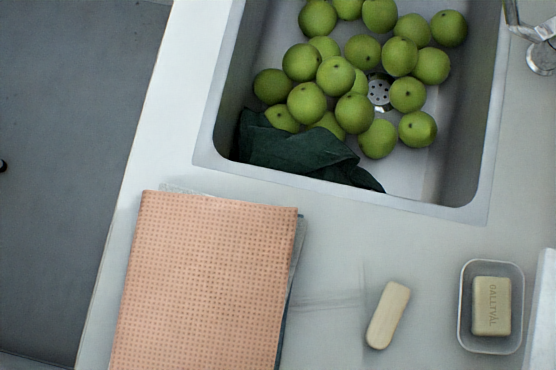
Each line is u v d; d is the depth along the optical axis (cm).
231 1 110.7
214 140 108.5
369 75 135.5
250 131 122.8
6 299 190.7
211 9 110.4
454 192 118.4
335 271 100.6
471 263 98.8
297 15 138.7
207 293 92.2
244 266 93.0
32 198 197.6
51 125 202.8
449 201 120.7
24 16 211.3
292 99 122.5
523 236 101.8
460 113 126.6
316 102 121.7
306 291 99.9
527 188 103.5
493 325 95.4
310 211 102.7
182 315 91.5
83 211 196.7
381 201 102.9
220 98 107.0
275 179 103.7
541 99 106.9
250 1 115.7
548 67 105.9
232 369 89.8
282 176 103.8
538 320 59.6
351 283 100.2
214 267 93.0
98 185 198.5
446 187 125.5
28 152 200.9
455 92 132.9
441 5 139.4
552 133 105.6
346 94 124.5
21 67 207.2
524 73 108.0
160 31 209.9
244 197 103.2
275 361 95.3
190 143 105.1
